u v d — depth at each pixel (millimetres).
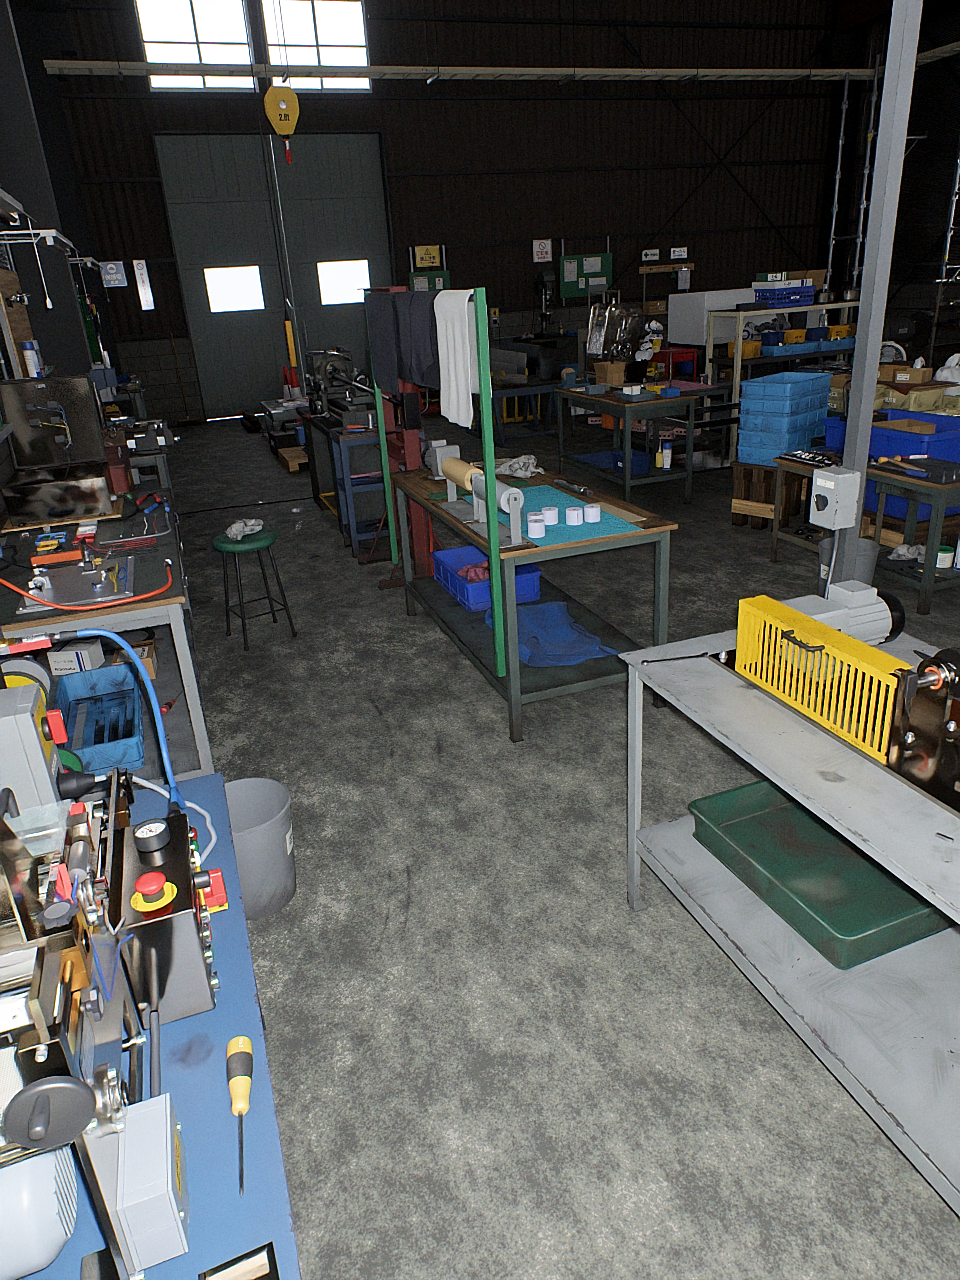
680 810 2961
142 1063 1197
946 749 1703
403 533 4656
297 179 12176
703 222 14365
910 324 9189
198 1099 1178
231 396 12853
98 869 1386
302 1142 1901
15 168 6196
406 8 11833
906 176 13580
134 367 12093
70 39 10409
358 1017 2211
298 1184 1813
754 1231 1673
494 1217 1725
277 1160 1089
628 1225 1696
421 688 3970
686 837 2400
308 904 2626
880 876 2187
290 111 6881
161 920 1193
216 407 12834
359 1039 2147
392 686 4008
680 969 2295
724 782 3104
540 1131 1889
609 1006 2195
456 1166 1828
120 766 3085
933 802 1563
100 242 11550
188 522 7151
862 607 2022
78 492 3832
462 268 13278
